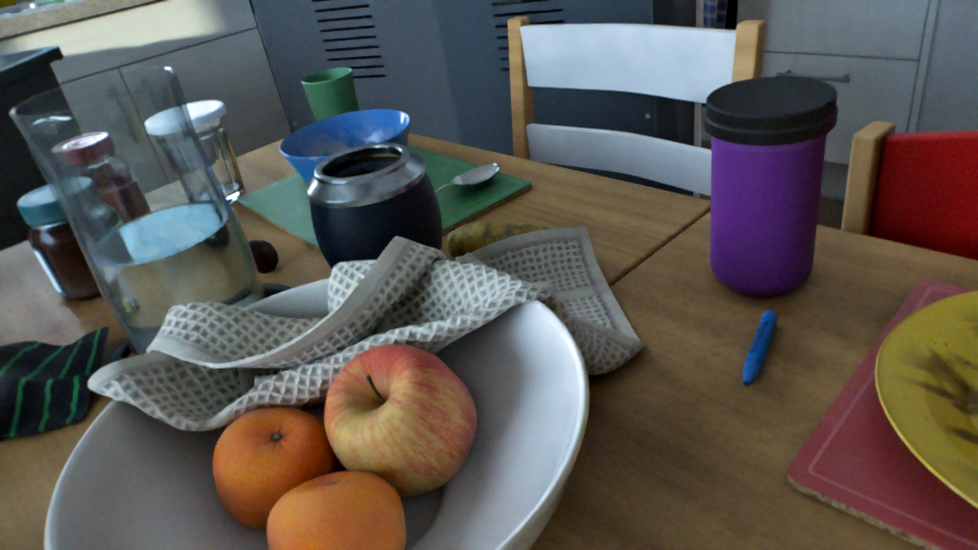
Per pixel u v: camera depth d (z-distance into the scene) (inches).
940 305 15.84
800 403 15.32
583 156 41.17
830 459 13.58
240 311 15.55
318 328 14.10
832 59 72.81
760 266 17.99
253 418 13.72
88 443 12.87
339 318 14.30
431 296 15.99
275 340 15.51
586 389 11.85
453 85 59.22
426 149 33.70
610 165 40.31
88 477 12.50
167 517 13.21
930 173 21.70
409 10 56.99
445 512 13.40
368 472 12.68
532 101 42.46
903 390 13.87
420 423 12.54
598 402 16.38
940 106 64.46
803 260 18.03
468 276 15.51
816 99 16.09
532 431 13.61
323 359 14.61
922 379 14.15
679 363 17.12
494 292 14.84
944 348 14.89
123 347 20.92
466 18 55.45
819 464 13.52
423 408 12.62
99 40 74.16
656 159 37.56
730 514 13.14
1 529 15.90
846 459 13.52
